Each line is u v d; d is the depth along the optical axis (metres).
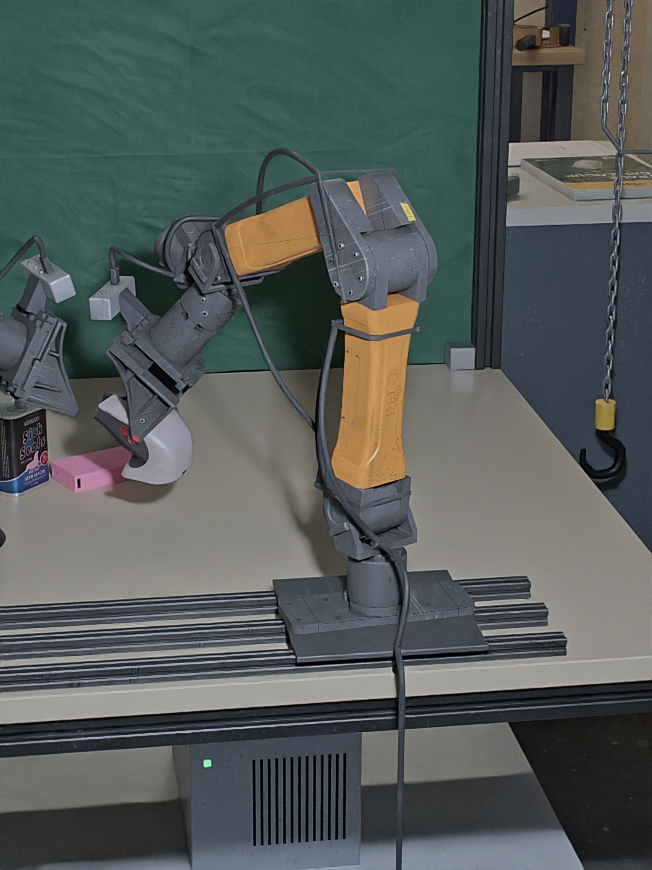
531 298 3.273
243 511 2.305
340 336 2.867
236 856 2.470
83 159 2.712
